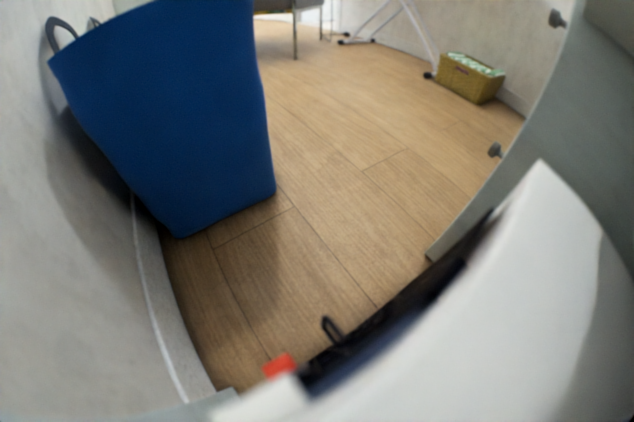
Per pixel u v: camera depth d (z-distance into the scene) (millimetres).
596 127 83
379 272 376
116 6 440
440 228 431
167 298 302
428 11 1006
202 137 289
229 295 346
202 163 318
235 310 331
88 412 50
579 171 115
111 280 188
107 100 170
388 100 781
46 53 103
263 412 63
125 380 114
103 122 182
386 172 530
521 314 59
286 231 427
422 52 1241
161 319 244
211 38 196
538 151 153
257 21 2552
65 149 166
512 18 609
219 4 169
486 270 72
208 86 239
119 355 130
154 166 270
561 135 122
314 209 460
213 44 202
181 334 272
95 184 233
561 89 102
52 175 132
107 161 297
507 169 196
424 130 659
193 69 212
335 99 766
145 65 173
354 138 613
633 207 58
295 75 925
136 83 181
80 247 154
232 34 206
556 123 123
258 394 68
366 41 1450
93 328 118
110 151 214
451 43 1033
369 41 1464
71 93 131
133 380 124
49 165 129
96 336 115
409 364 54
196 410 138
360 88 840
